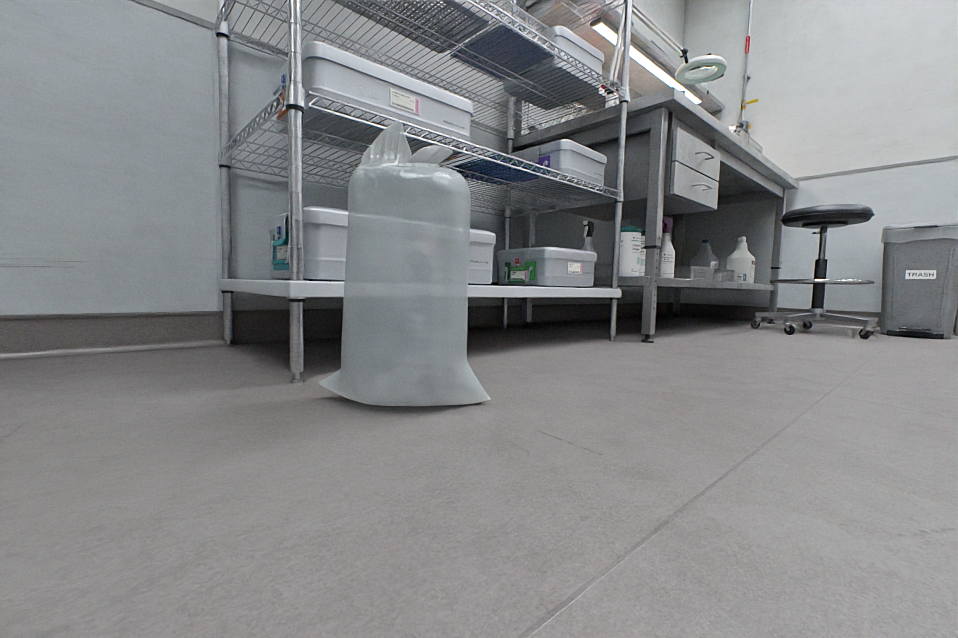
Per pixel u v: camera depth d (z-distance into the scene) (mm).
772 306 2734
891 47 2370
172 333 1207
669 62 2380
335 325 1527
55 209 1036
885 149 2401
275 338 1390
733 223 2980
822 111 2601
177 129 1184
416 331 614
